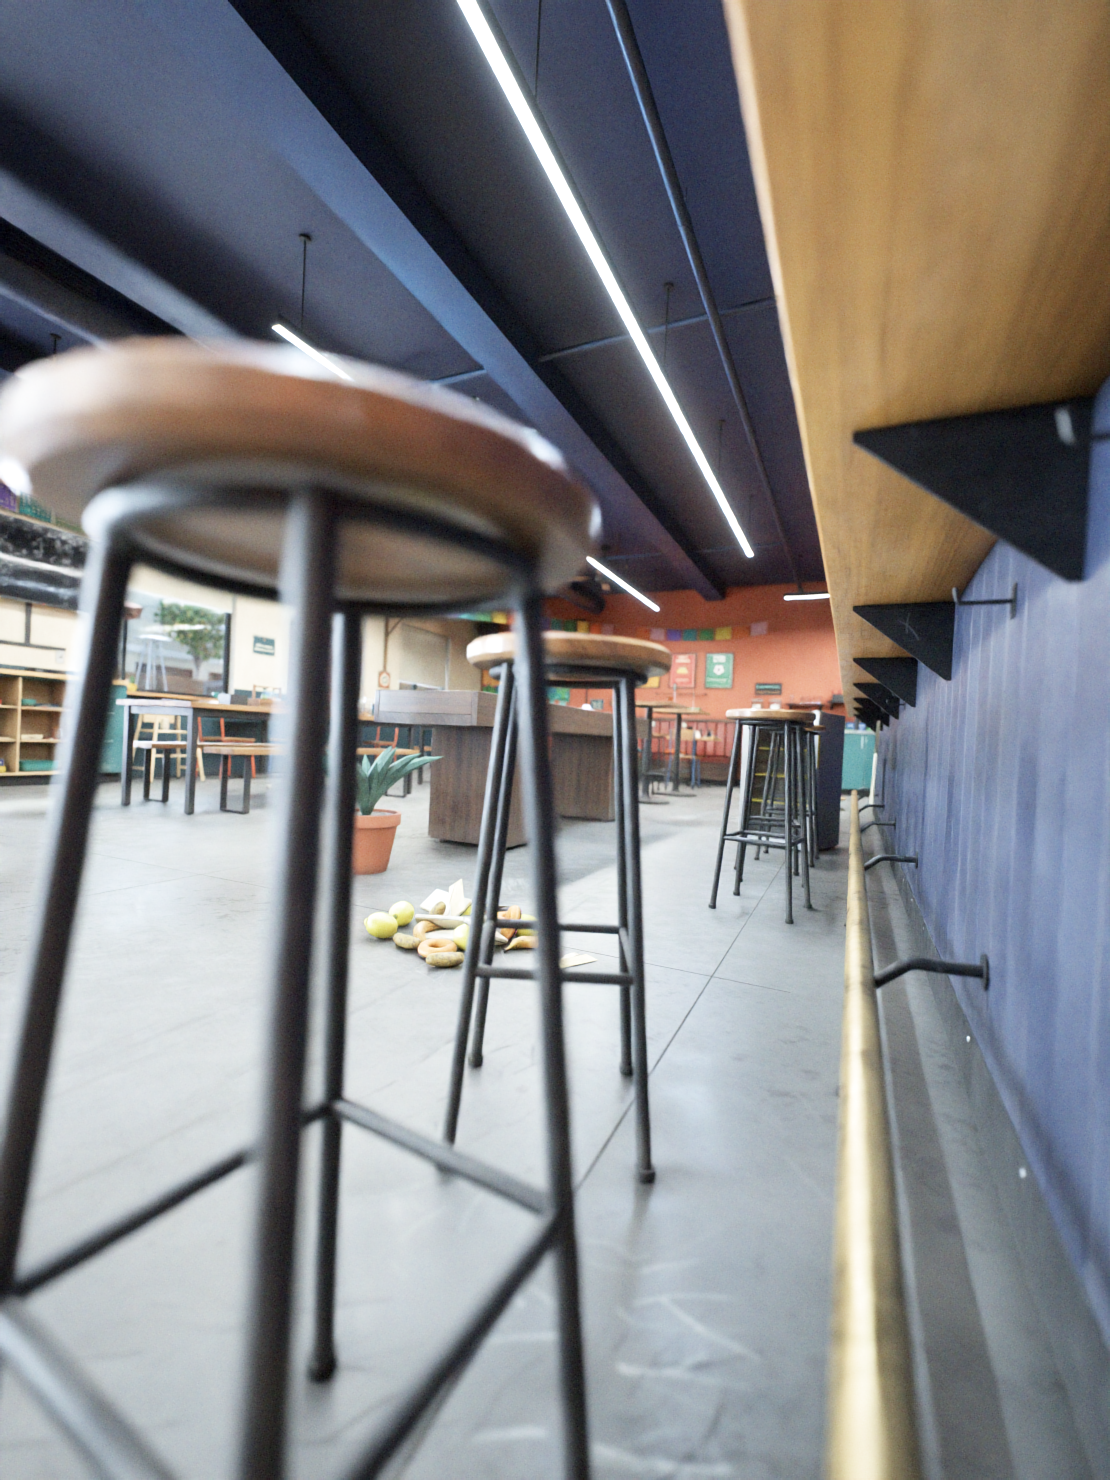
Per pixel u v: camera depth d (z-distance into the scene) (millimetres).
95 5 2422
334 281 3809
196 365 243
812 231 487
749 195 3087
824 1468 546
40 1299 669
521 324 4072
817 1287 726
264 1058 256
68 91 2754
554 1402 587
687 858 3434
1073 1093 639
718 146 2846
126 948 1692
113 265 3777
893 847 3341
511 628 12275
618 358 4426
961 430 734
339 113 2645
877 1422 365
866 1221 518
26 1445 537
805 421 765
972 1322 693
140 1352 617
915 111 395
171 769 6940
